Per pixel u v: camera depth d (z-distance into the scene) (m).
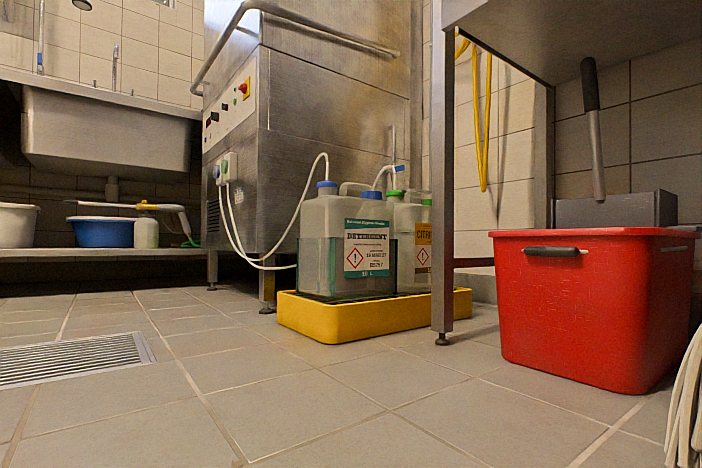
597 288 0.552
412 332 0.902
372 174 1.380
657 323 0.556
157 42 2.245
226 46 1.385
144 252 1.601
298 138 1.181
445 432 0.421
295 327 0.893
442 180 0.783
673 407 0.362
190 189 2.359
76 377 0.582
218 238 1.430
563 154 1.105
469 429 0.429
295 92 1.176
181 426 0.429
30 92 1.402
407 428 0.430
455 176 1.439
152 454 0.372
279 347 0.766
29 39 1.877
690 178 0.866
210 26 1.596
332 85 1.267
